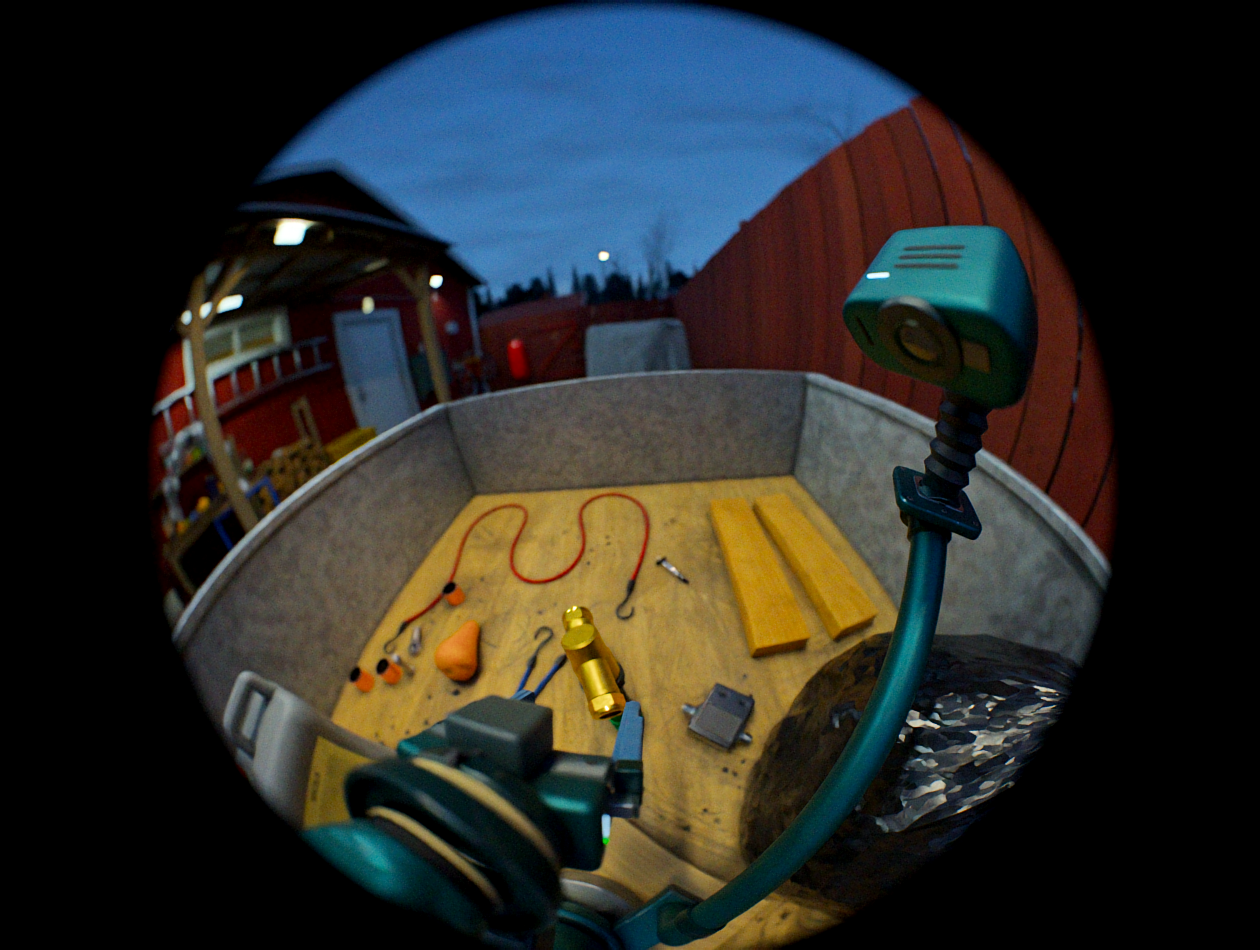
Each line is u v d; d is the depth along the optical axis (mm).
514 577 519
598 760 74
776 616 354
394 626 386
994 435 247
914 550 105
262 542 158
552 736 80
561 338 5178
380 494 448
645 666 348
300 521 242
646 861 105
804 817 52
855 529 483
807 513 611
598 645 245
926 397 444
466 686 308
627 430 723
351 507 365
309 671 179
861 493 462
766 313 1307
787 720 193
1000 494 142
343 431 2130
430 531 607
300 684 148
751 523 551
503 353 5295
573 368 5515
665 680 326
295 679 143
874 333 81
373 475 429
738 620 397
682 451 751
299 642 182
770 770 152
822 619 359
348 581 331
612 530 635
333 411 1947
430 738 60
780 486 732
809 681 223
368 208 1355
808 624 362
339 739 99
